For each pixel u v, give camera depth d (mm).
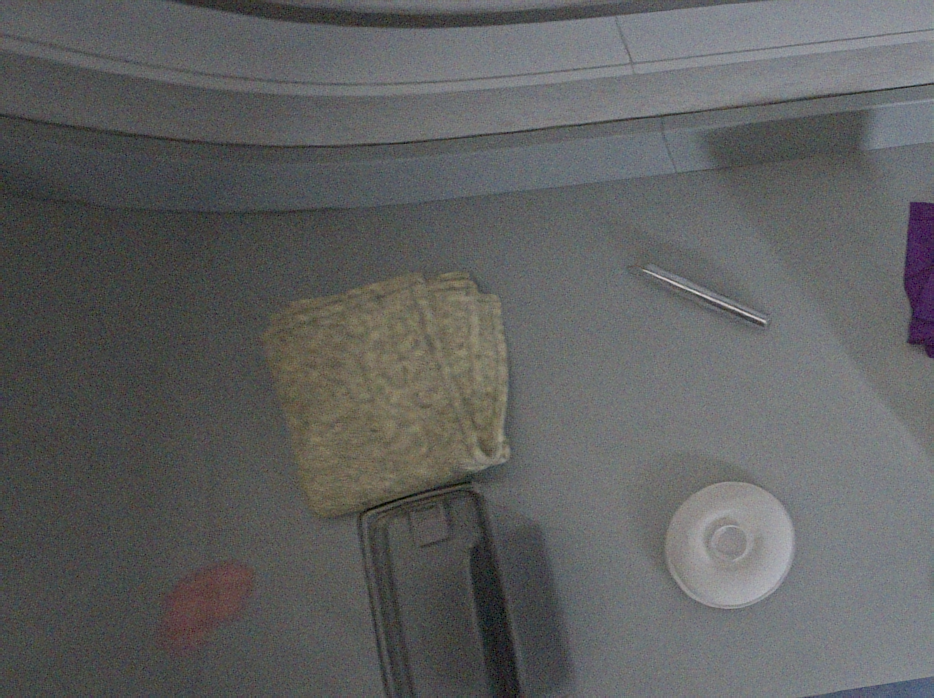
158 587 712
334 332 733
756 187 812
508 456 734
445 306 749
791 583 722
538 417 752
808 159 820
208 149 727
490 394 733
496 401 730
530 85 689
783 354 772
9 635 704
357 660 700
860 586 723
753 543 713
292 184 752
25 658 700
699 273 789
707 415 757
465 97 692
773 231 801
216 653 700
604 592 717
